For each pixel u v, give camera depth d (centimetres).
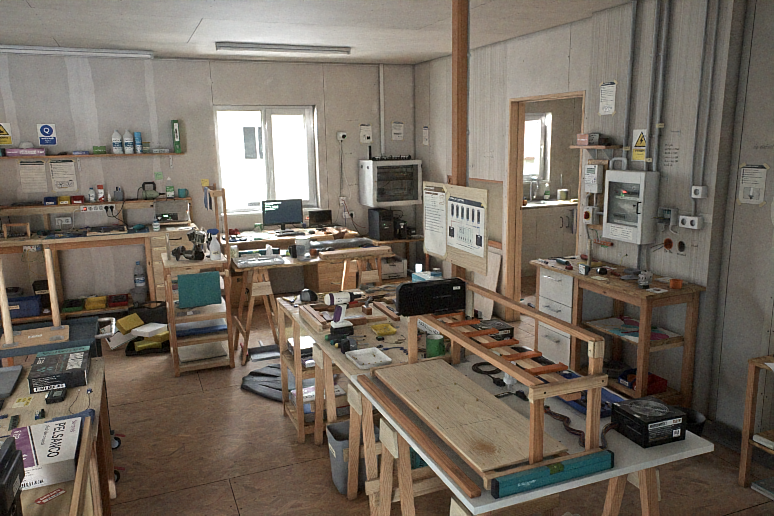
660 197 389.9
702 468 330.9
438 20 444.2
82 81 597.5
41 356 287.4
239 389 443.3
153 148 631.1
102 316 633.9
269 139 683.3
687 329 373.3
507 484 167.6
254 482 324.3
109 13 403.4
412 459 324.5
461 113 249.6
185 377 467.8
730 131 350.1
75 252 621.3
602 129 431.5
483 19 444.6
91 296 619.8
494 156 579.8
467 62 247.2
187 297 453.8
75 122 601.3
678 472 327.3
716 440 358.9
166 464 344.4
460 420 201.7
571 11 423.7
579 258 452.8
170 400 427.6
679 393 382.0
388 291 396.5
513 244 575.2
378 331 307.2
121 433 381.9
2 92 575.5
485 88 583.6
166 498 312.3
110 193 623.6
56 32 473.8
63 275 620.9
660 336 380.3
